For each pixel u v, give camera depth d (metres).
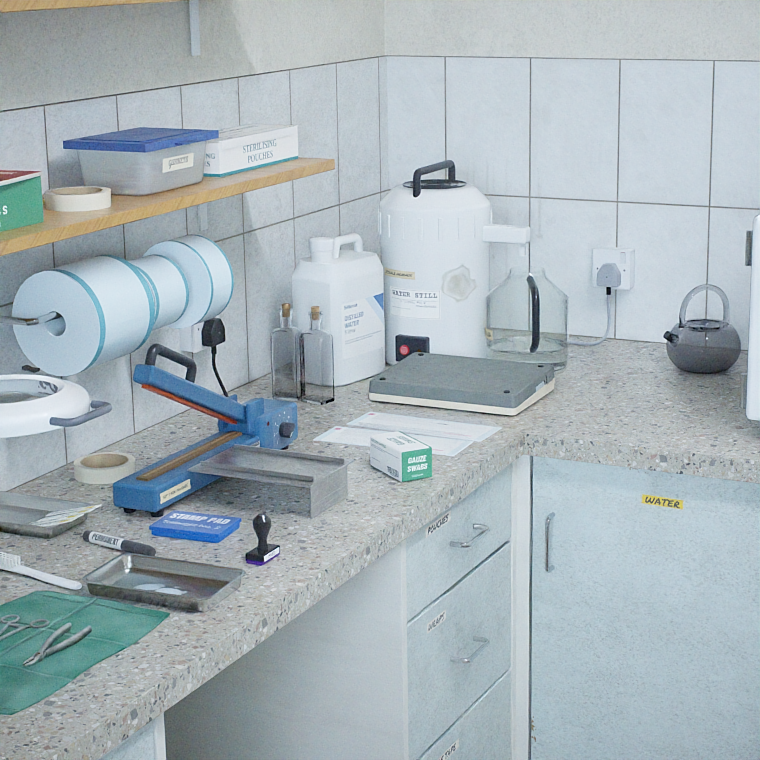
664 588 2.983
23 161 2.694
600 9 3.569
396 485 2.735
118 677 2.032
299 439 2.999
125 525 2.568
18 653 2.096
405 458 2.739
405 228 3.392
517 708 3.173
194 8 3.079
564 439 2.982
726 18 3.456
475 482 2.837
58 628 2.172
